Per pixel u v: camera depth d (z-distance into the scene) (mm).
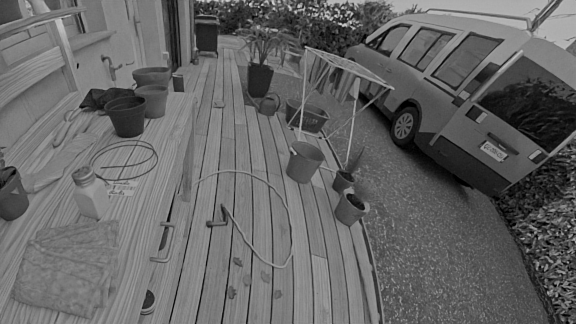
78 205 392
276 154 1525
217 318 1167
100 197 376
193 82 2313
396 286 992
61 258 354
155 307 914
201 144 1677
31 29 468
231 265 1249
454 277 845
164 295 934
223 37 4307
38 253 364
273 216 1314
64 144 547
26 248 367
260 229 1297
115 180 440
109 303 349
